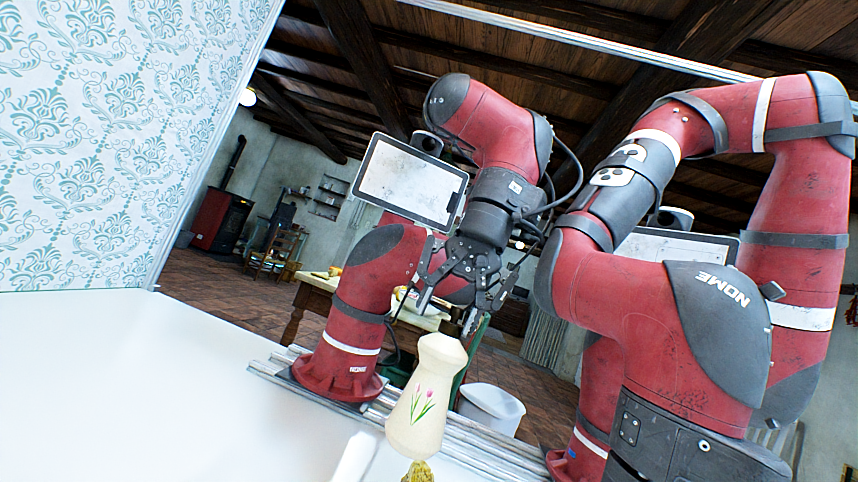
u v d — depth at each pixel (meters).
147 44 0.713
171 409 0.479
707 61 1.292
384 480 0.492
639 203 0.409
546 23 1.669
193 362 0.619
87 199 0.701
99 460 0.363
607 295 0.294
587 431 0.631
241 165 5.719
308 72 3.230
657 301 0.265
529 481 0.593
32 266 0.650
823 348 0.420
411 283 0.631
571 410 3.653
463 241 0.434
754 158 2.117
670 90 1.504
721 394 0.227
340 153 5.733
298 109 4.380
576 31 1.652
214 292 3.258
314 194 6.045
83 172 0.679
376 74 2.351
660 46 1.389
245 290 3.709
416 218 0.751
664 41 1.360
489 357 4.793
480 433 0.737
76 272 0.726
